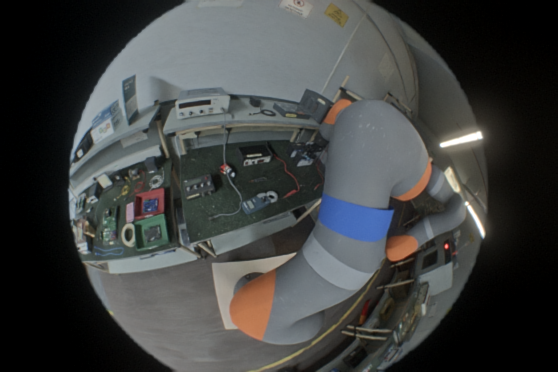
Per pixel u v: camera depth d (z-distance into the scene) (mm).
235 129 695
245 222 568
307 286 144
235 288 463
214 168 682
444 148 1749
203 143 747
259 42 350
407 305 409
